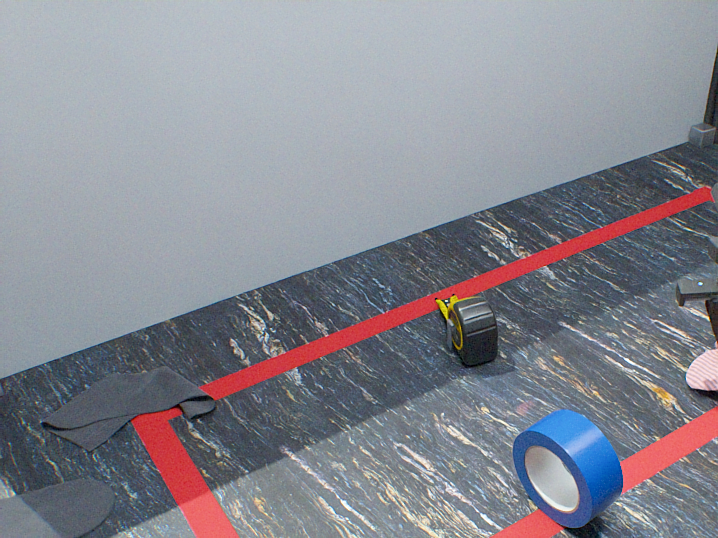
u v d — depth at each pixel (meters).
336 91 1.064
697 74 1.500
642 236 1.297
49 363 1.021
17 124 0.849
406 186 1.226
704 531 0.826
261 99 1.005
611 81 1.371
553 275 1.200
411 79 1.125
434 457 0.902
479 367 1.028
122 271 1.018
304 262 1.188
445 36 1.119
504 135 1.291
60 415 0.926
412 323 1.100
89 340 1.042
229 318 1.103
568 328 1.097
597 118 1.401
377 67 1.081
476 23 1.138
